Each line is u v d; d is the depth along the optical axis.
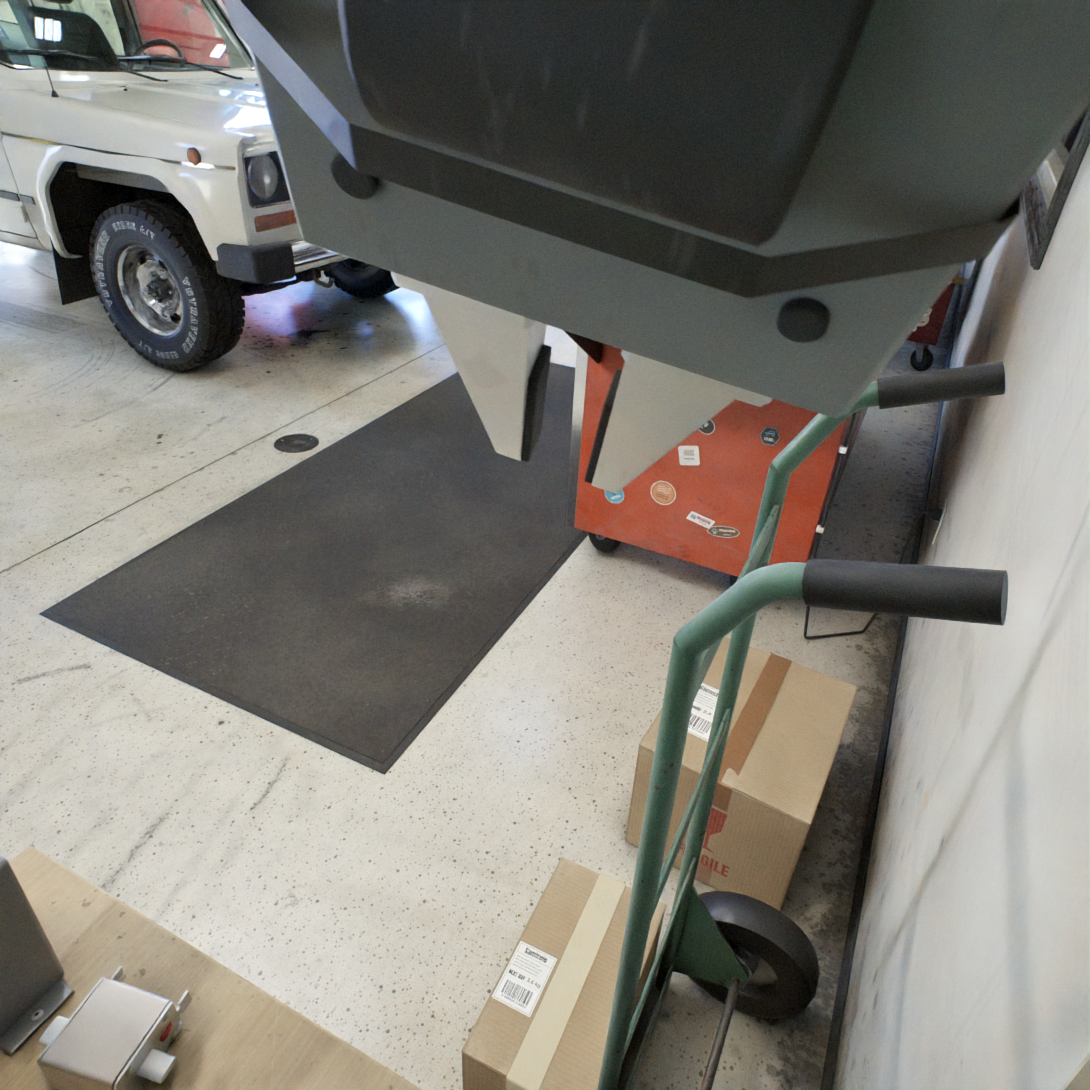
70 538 2.580
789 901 1.614
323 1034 0.486
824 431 0.832
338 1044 0.482
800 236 0.085
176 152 3.113
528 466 3.152
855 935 1.454
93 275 3.705
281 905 1.554
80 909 0.545
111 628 2.209
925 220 0.079
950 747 1.130
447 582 2.463
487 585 2.459
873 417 3.736
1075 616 0.739
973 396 0.771
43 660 2.096
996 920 0.701
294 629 2.241
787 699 1.681
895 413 3.787
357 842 1.680
